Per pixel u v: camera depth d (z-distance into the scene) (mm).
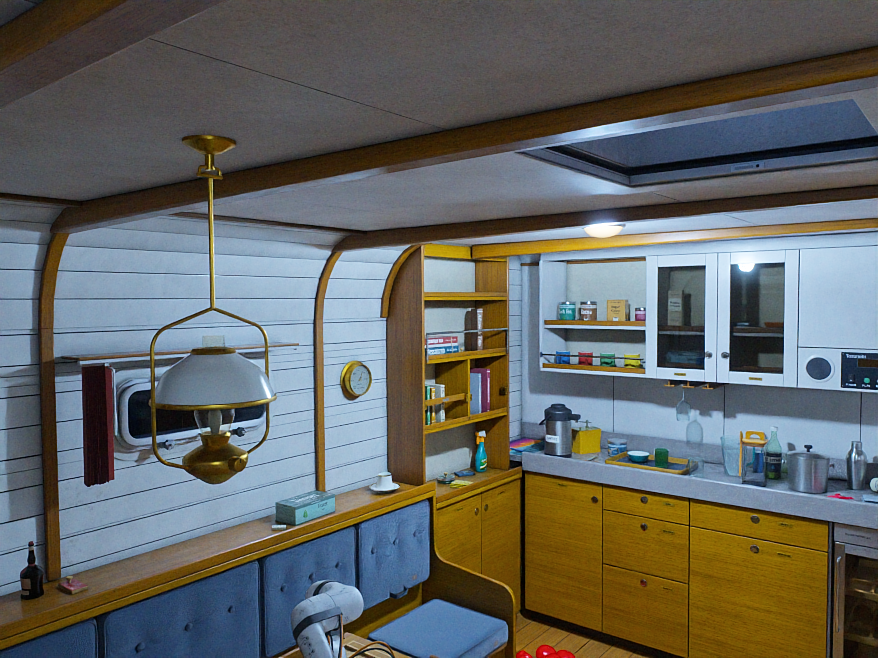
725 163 1586
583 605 3667
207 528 2652
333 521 2731
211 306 1230
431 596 3251
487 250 3476
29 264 2091
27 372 2144
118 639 2069
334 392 3150
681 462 3638
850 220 2509
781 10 683
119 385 2351
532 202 2017
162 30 626
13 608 2008
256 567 2457
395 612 3144
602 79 893
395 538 3042
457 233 2532
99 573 2263
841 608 2927
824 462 3089
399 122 1102
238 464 1198
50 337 2175
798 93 848
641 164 1722
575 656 3511
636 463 3647
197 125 1113
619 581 3537
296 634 1497
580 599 3677
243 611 2421
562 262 4127
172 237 2361
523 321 4378
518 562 3851
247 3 659
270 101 982
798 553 3020
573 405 4186
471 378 3765
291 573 2581
